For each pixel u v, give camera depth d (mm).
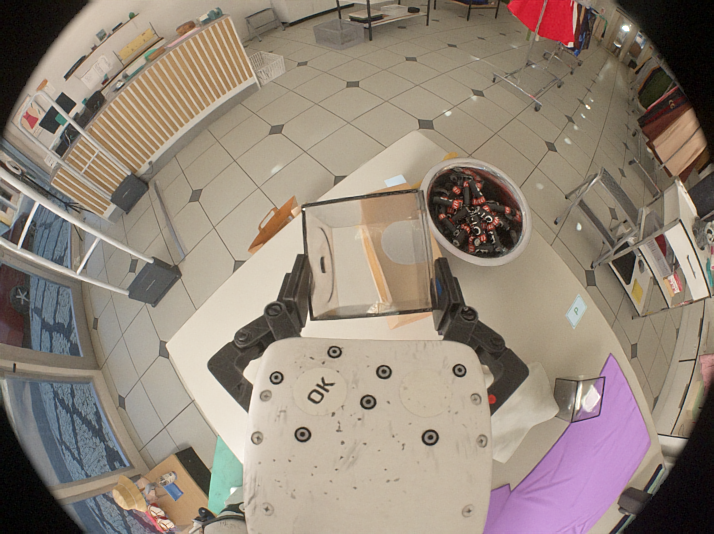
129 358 1295
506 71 1817
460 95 1684
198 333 433
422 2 2705
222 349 118
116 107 1011
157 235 1555
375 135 1589
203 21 1043
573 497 231
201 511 775
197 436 1119
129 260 1531
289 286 138
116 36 1031
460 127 1566
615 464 225
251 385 104
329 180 1507
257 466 65
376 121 1632
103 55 1093
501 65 1858
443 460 65
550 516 228
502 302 399
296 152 1607
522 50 2028
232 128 1789
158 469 869
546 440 307
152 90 1168
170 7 1264
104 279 1523
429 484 59
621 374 303
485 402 82
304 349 104
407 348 103
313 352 102
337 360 99
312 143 1617
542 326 376
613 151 1440
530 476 285
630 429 247
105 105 915
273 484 60
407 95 1708
